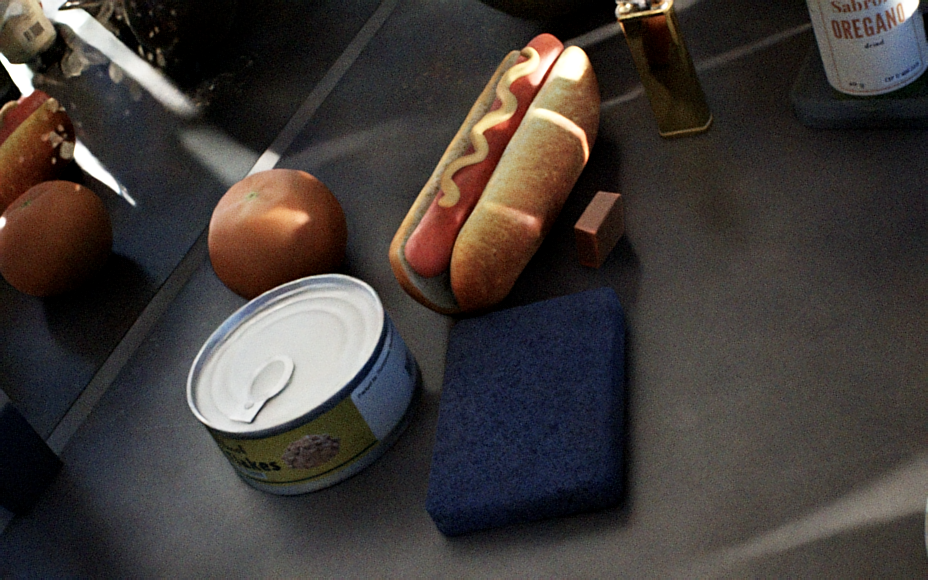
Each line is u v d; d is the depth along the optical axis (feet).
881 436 1.401
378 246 2.031
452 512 1.509
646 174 1.903
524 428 1.556
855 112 1.822
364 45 2.548
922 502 1.319
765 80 1.960
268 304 1.826
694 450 1.492
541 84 1.924
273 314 1.801
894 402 1.428
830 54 1.752
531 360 1.638
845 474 1.384
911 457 1.365
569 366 1.603
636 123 2.006
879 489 1.353
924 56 1.741
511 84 1.912
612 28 2.240
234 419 1.661
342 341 1.698
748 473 1.437
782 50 2.000
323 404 1.607
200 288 2.141
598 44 2.219
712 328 1.623
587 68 1.949
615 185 1.912
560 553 1.459
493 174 1.782
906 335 1.490
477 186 1.780
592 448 1.491
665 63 1.853
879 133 1.769
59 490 1.894
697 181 1.846
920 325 1.493
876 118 1.794
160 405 1.949
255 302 1.823
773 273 1.651
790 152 1.813
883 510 1.332
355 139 2.297
